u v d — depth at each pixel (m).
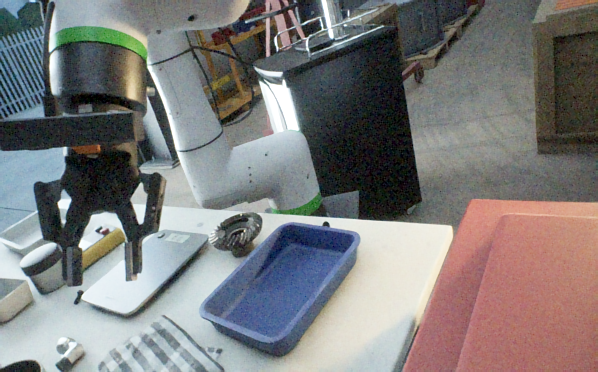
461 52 4.498
